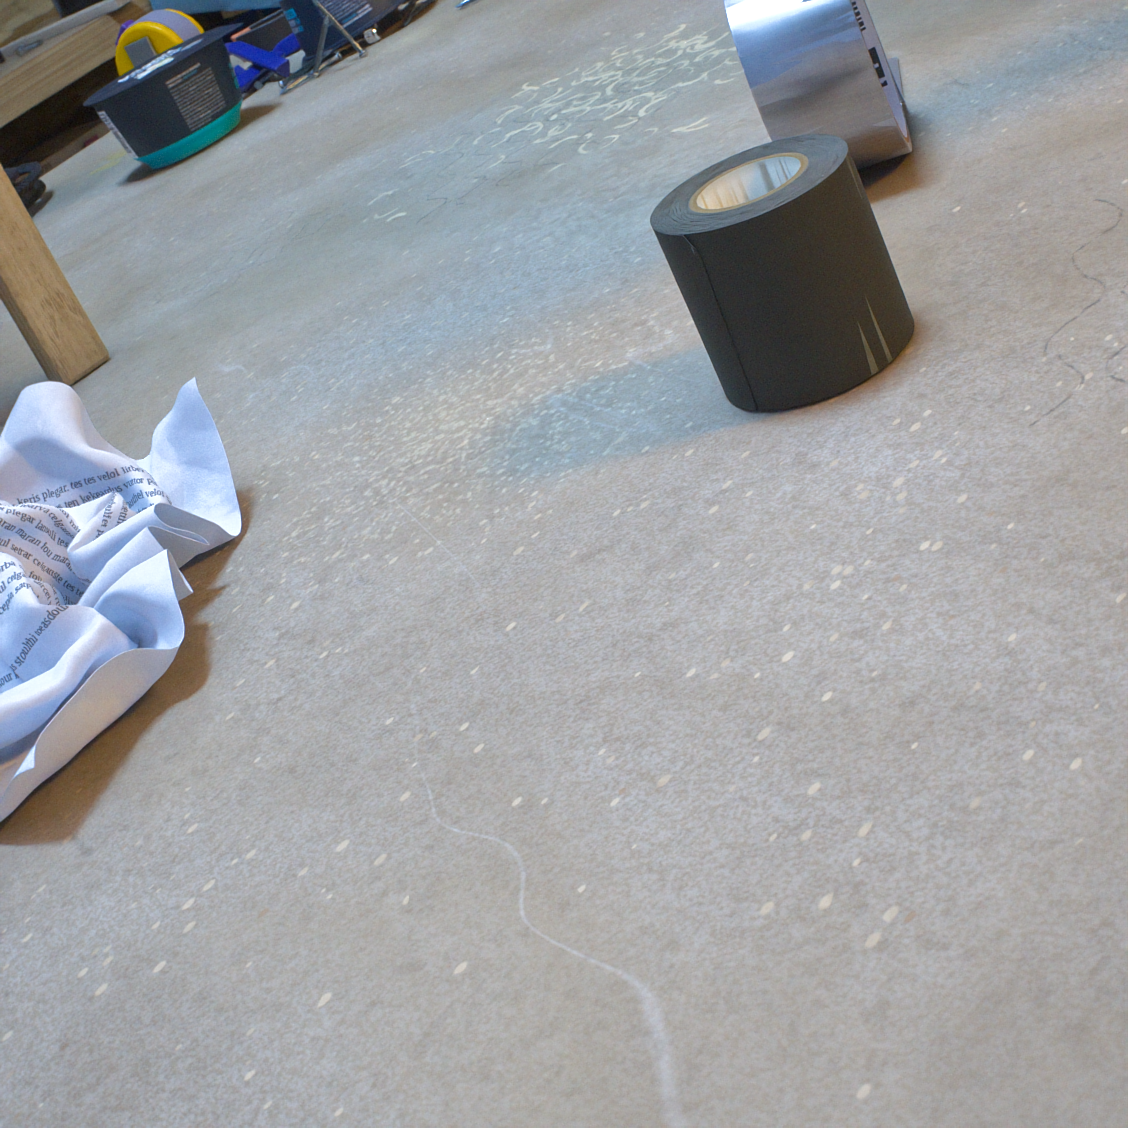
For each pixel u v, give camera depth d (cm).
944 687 28.5
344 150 85.4
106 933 33.2
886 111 47.1
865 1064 22.4
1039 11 57.6
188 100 102.0
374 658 38.1
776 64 46.9
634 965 26.1
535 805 30.8
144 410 62.0
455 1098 25.2
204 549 47.0
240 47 118.3
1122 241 39.7
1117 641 27.5
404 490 45.3
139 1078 28.7
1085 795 24.8
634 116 67.1
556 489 41.4
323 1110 26.1
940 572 31.4
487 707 34.3
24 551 45.9
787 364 38.9
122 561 43.4
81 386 69.1
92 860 35.9
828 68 46.6
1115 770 25.0
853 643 30.8
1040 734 26.4
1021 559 30.6
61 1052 30.3
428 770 33.3
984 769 26.4
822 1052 22.9
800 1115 22.1
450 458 45.8
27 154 301.9
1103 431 33.0
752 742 29.6
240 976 30.1
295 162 88.3
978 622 29.6
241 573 45.4
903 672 29.4
